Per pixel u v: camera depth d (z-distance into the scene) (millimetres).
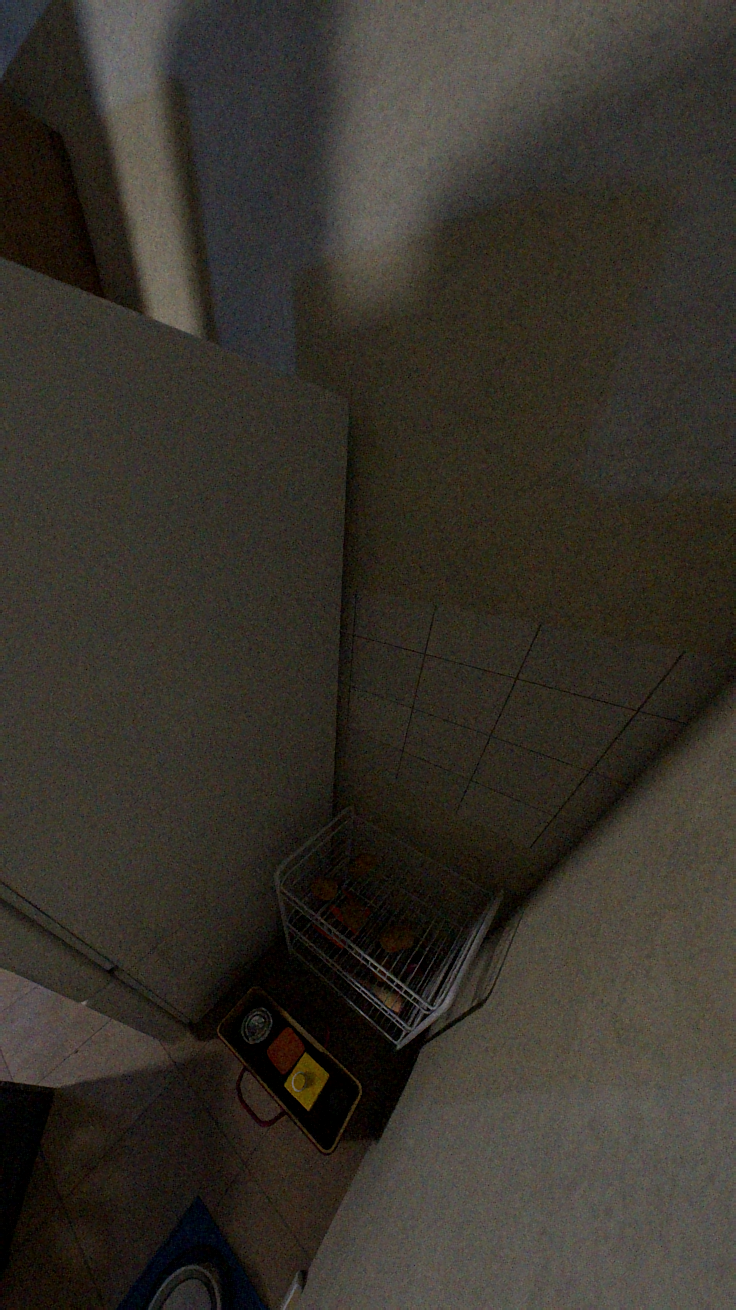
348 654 699
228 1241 695
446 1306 228
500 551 447
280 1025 986
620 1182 162
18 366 227
